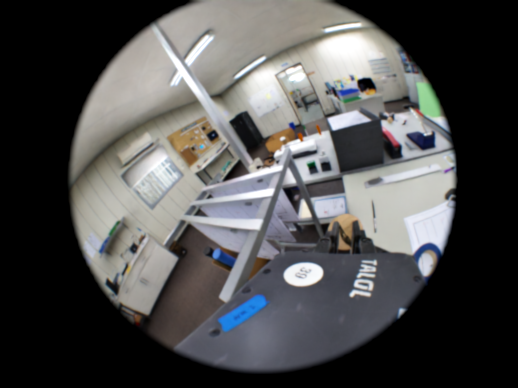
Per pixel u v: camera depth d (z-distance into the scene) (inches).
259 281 2.10
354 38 54.82
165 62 35.32
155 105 68.90
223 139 162.59
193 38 30.55
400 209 10.50
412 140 14.76
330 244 3.55
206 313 32.21
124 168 62.23
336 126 21.58
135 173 70.02
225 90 161.06
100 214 38.71
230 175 151.01
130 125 59.34
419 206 8.26
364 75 85.15
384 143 20.15
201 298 39.90
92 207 33.12
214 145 147.01
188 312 33.50
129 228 58.20
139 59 19.42
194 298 40.64
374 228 11.58
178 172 107.04
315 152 33.78
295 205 62.24
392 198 12.41
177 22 13.96
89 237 24.00
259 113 174.23
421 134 10.83
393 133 20.73
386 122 25.38
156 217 80.50
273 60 113.86
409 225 8.21
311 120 162.97
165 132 96.81
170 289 49.52
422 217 7.11
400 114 23.16
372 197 14.97
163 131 94.97
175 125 106.38
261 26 42.36
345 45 68.20
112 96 22.53
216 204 17.44
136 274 38.69
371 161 18.82
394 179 13.64
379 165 18.30
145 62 24.22
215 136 147.27
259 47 74.75
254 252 8.21
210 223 12.92
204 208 21.11
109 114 29.32
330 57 88.45
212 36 34.37
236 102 171.65
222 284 43.84
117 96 26.05
